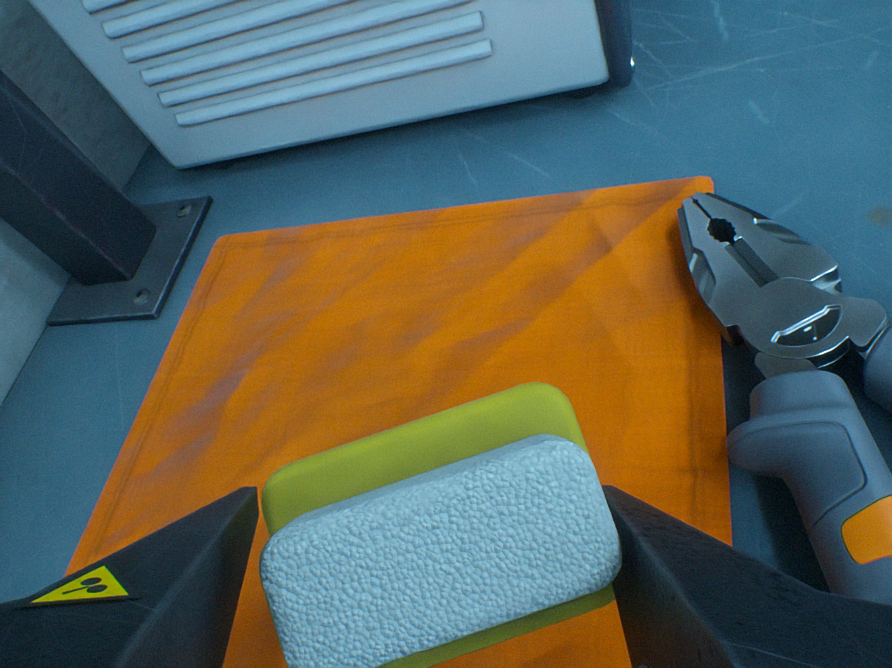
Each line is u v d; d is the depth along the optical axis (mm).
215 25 255
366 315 243
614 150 248
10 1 301
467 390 211
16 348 296
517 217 244
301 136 295
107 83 286
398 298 242
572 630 163
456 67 256
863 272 189
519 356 211
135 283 296
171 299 288
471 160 272
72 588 84
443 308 233
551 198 244
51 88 318
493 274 233
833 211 203
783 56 246
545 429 125
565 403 126
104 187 286
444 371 218
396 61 258
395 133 299
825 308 169
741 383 184
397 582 103
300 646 102
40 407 278
